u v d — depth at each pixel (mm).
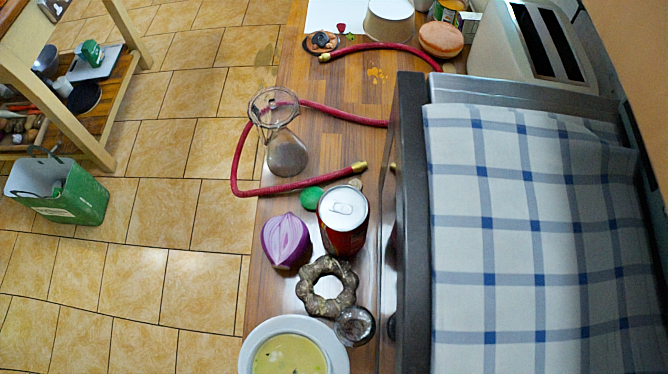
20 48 987
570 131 306
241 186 1626
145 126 1775
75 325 1374
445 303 267
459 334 256
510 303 262
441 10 716
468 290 268
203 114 1786
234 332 1384
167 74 1910
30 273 1467
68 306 1410
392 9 706
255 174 1647
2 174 1702
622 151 285
